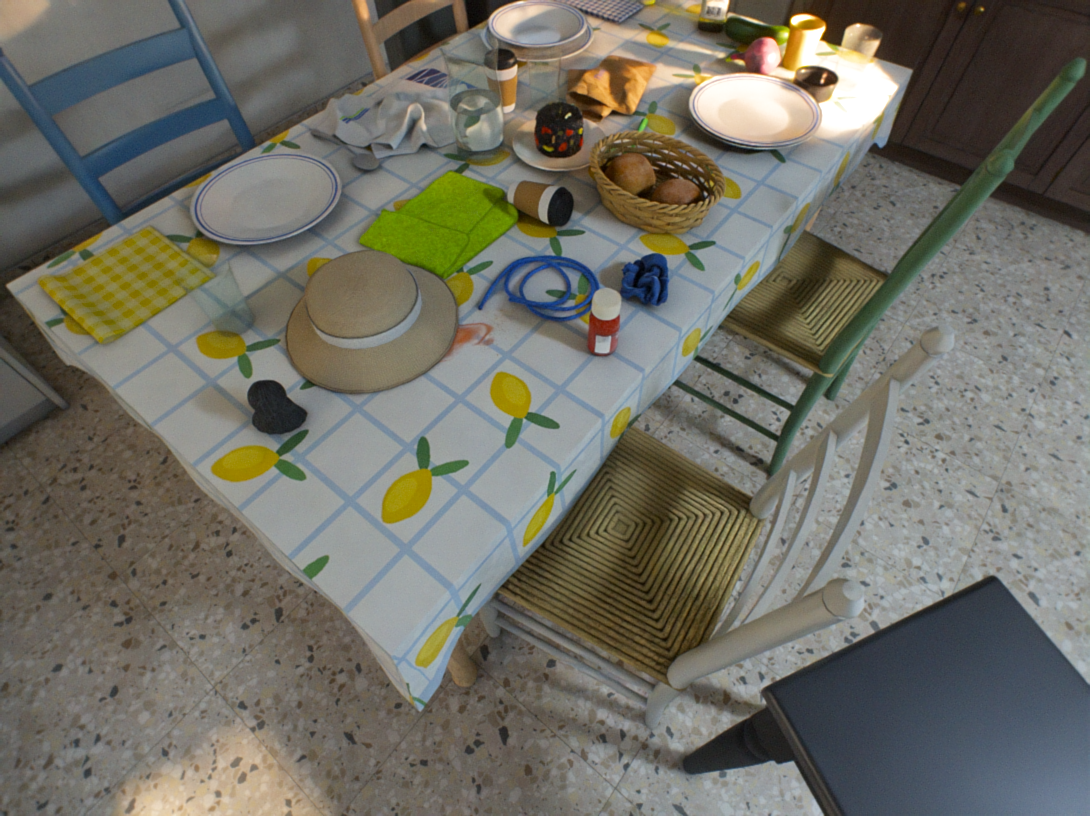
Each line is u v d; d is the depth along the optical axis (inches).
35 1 67.28
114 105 78.22
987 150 84.01
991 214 87.13
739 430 66.80
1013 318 75.79
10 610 56.35
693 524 41.88
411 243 39.98
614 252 39.73
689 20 58.13
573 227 41.18
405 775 48.63
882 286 41.56
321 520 29.19
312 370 33.78
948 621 25.88
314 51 95.56
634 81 50.31
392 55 83.07
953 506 61.45
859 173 92.85
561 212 40.09
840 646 53.91
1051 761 22.93
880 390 28.65
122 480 63.95
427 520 29.14
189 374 34.30
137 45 46.56
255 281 38.49
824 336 51.24
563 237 40.61
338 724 50.75
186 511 61.87
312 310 32.58
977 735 23.45
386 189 43.72
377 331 32.70
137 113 80.74
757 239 40.33
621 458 44.73
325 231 41.17
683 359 39.33
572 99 49.53
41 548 59.76
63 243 81.39
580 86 48.84
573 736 50.09
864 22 83.32
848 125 47.82
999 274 80.21
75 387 70.96
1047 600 56.03
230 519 61.33
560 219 40.30
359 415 32.62
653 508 42.45
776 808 47.18
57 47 70.79
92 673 53.18
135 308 37.02
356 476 30.53
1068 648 53.64
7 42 67.21
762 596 27.92
